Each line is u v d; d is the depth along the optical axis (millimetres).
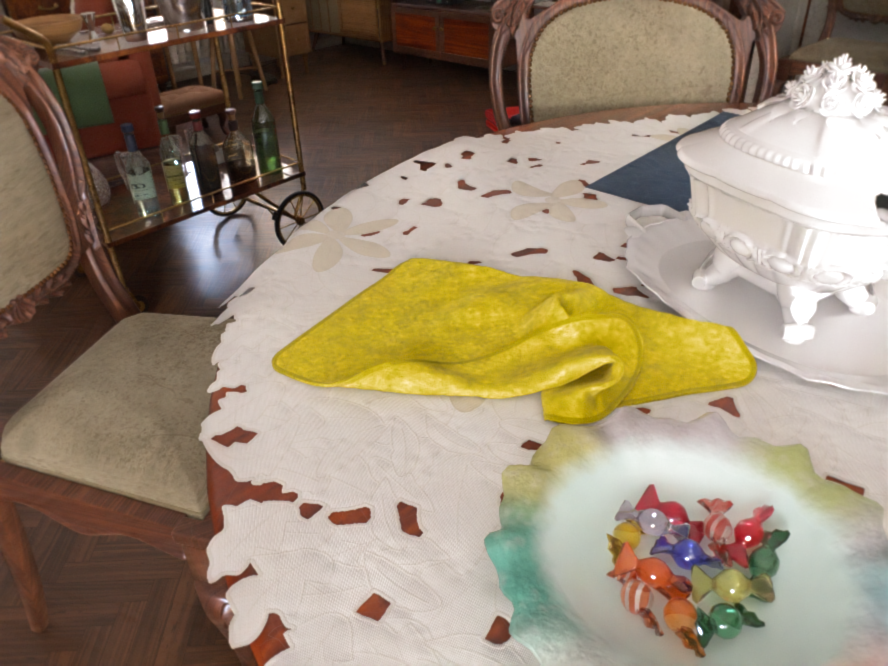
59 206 1175
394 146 3481
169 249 2576
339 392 576
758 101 1302
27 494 966
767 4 1235
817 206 514
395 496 478
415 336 638
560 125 1166
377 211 882
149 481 915
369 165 3262
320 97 4308
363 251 790
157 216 2164
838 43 2978
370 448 519
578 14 1298
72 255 1195
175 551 914
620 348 598
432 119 3849
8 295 1066
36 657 1213
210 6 2113
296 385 585
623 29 1291
